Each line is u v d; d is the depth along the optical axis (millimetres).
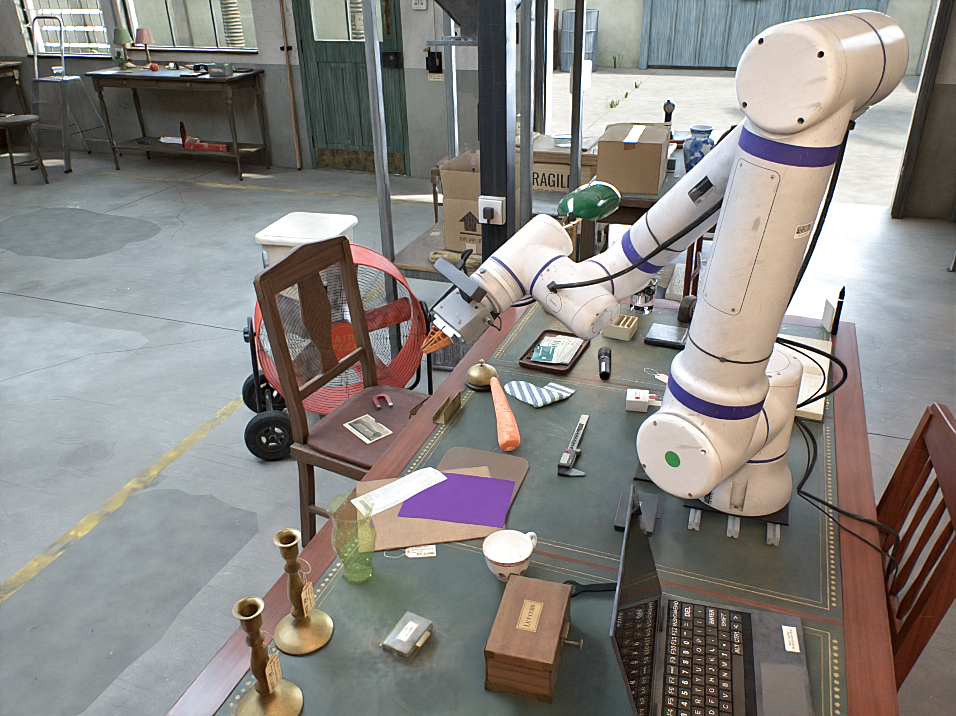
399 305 3085
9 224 5816
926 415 1583
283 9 6515
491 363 2076
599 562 1398
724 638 1216
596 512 1522
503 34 2486
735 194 1084
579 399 1902
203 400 3456
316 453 2314
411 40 6244
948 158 5285
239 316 4249
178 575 2482
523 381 1979
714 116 8868
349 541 1462
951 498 1378
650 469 1340
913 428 3137
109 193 6523
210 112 7226
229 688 1175
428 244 3550
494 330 2255
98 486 2910
